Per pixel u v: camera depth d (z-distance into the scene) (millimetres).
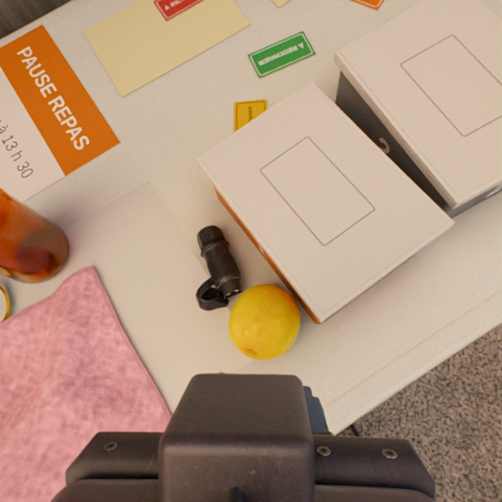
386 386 351
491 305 361
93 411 349
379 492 97
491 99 340
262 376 111
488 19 363
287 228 327
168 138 455
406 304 370
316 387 357
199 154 444
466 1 372
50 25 525
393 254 310
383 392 350
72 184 451
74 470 108
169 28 501
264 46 477
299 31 478
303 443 80
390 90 354
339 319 373
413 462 109
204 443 81
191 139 451
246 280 394
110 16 517
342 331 369
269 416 89
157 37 499
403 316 367
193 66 481
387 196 325
